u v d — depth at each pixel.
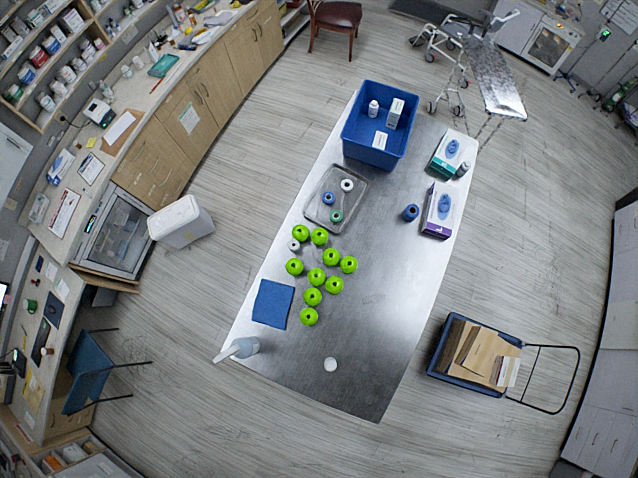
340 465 1.731
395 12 2.970
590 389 1.612
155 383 1.920
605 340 1.684
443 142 1.325
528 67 2.755
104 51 1.258
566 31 1.969
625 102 2.365
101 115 1.412
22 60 0.861
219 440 1.797
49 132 1.296
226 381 1.934
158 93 1.553
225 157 2.430
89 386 1.282
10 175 0.961
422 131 1.418
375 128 1.424
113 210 1.603
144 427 1.806
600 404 1.407
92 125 1.528
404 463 1.710
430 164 1.335
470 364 1.461
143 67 1.650
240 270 2.161
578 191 2.265
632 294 1.557
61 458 1.166
